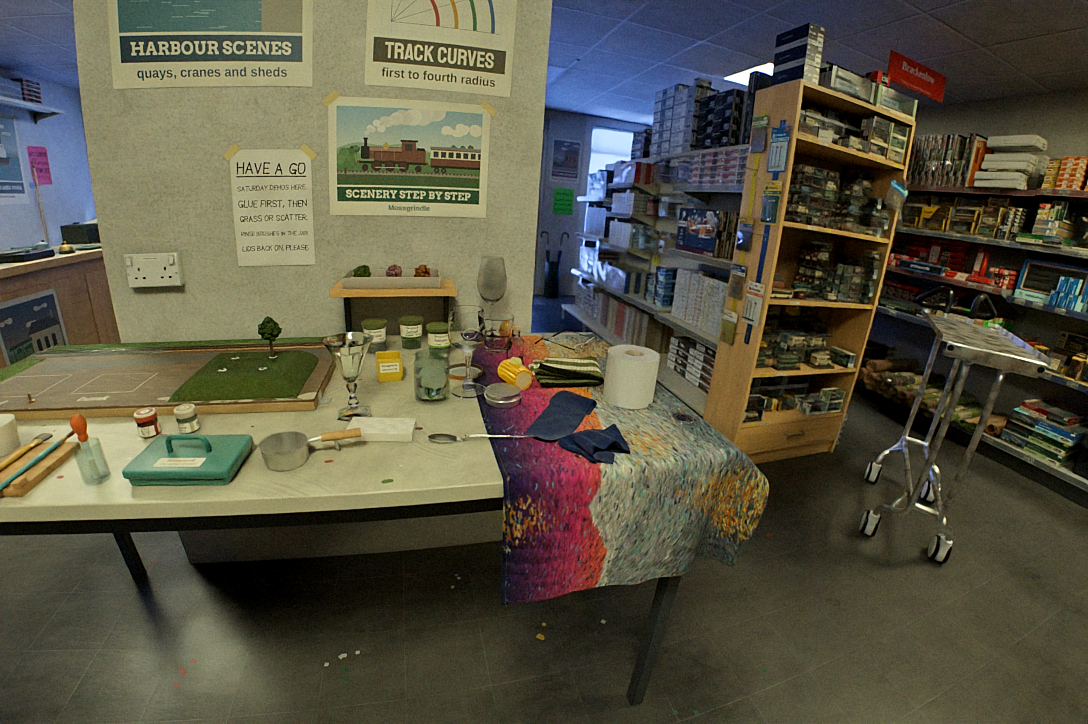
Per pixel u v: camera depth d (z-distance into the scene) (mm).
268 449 612
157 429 626
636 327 3396
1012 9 1543
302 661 1052
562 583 717
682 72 3385
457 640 1188
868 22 2005
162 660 965
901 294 3300
